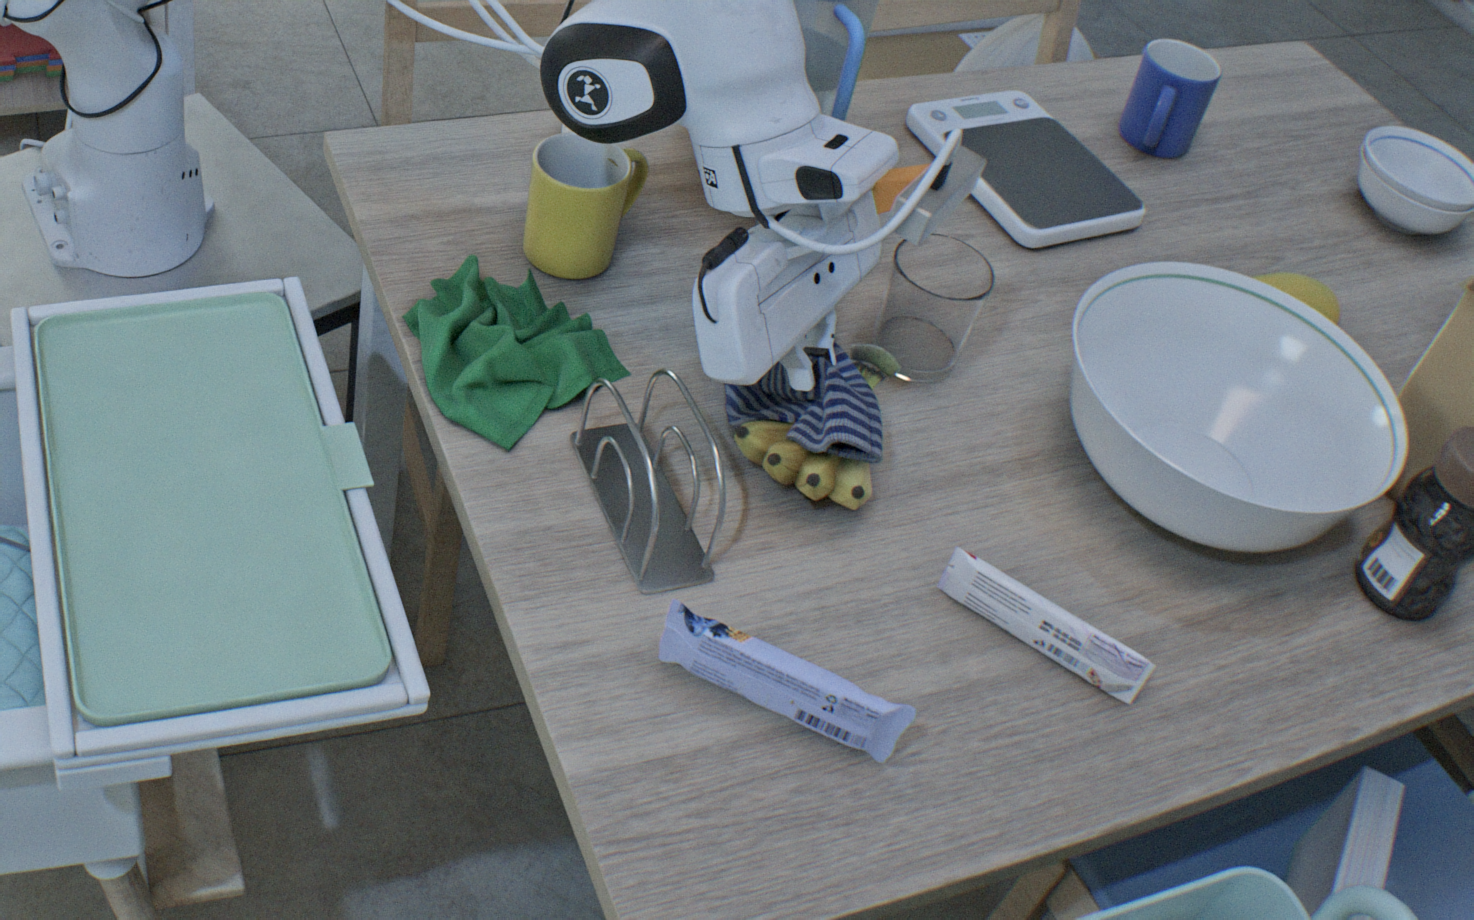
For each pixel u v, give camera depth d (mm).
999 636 925
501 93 2779
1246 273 1240
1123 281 1068
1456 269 1252
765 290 954
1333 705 869
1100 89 1483
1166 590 953
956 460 1055
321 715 867
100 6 1290
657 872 793
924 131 1373
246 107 2713
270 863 1543
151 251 1481
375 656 909
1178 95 1331
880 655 914
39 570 943
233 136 1689
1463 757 1483
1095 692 887
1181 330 1090
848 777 842
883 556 981
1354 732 850
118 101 1379
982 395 1111
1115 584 958
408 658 899
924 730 867
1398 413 941
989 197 1288
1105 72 1511
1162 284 1078
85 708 858
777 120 932
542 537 993
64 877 1518
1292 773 844
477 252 1236
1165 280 1077
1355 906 729
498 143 1363
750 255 956
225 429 1063
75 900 1496
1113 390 1078
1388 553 921
